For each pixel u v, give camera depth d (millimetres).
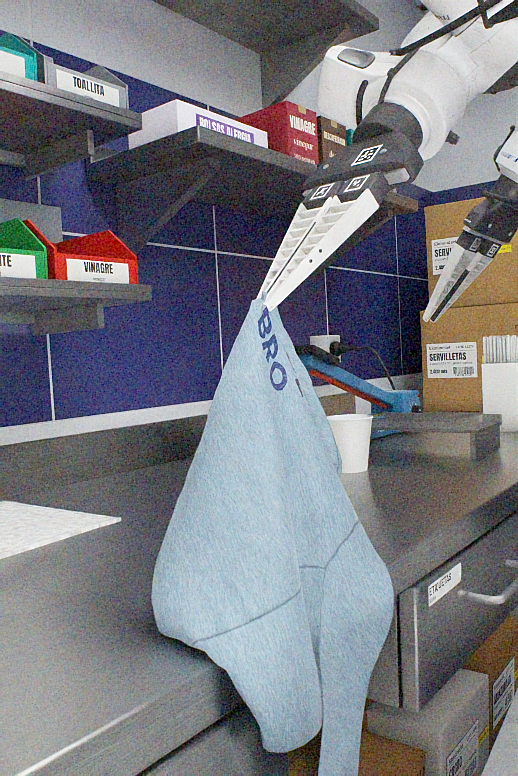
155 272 1332
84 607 536
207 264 1453
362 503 849
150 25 1320
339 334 1885
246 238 1560
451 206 1867
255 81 1590
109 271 958
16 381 1086
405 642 669
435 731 1110
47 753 331
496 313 1810
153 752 381
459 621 751
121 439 1179
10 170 1077
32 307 1004
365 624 486
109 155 1216
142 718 375
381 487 940
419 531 706
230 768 435
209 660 431
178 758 397
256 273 1589
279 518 455
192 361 1415
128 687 399
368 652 491
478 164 2301
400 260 2193
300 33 1497
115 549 700
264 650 428
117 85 993
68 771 334
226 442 474
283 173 1229
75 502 947
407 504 830
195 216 1424
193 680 409
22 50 872
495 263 1809
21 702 385
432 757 1116
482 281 1834
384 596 493
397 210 1617
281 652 431
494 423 1194
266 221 1621
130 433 1196
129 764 366
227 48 1509
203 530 471
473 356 1859
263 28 1464
